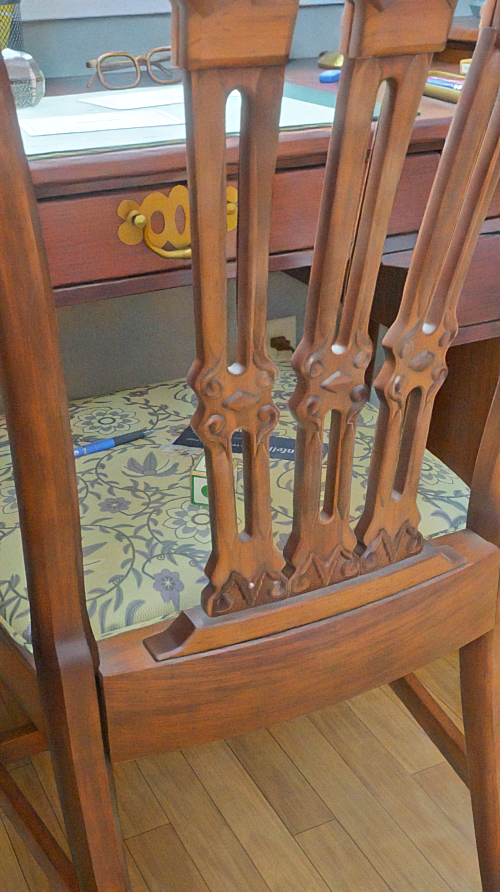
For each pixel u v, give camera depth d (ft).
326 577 2.739
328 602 2.743
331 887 3.771
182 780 4.260
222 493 2.486
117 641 2.697
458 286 2.502
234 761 4.351
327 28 4.893
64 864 3.160
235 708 2.737
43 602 2.481
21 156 1.865
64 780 2.692
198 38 1.804
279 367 4.100
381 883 3.783
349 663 2.846
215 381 2.323
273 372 2.367
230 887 3.781
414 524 2.841
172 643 2.640
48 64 4.408
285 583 2.682
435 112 3.349
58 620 2.506
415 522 2.841
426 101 3.558
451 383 5.242
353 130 2.069
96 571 2.834
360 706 4.640
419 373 2.596
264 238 2.148
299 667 2.768
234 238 3.181
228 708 2.728
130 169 2.883
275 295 5.308
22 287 2.017
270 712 2.788
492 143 2.299
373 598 2.818
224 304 2.211
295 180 3.197
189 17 1.786
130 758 2.697
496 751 3.330
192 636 2.617
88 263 3.008
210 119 1.933
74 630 2.536
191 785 4.234
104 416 3.674
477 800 3.433
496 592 3.118
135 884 3.801
